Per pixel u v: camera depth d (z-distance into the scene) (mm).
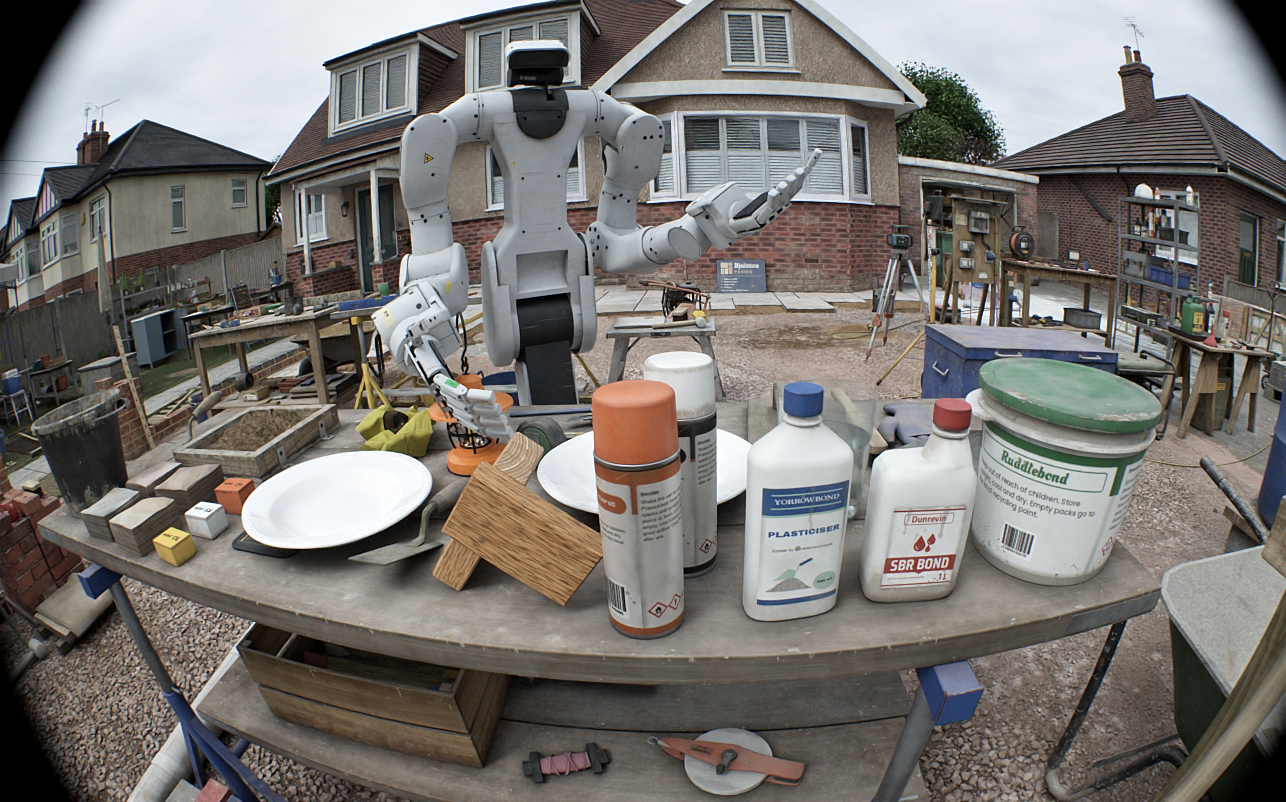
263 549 588
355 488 742
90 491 606
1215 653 593
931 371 2867
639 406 412
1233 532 1017
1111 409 417
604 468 434
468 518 479
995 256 4480
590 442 826
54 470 551
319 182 8031
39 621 1053
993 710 1136
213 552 570
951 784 947
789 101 7168
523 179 1047
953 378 2568
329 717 830
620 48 9541
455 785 790
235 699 874
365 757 816
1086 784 727
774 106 7213
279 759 1007
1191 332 2521
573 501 644
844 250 7816
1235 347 2245
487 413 610
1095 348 2385
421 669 1021
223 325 3097
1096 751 880
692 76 7120
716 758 839
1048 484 444
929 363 2893
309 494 708
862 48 6621
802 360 4569
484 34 8534
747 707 986
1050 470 440
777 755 861
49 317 6019
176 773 762
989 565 523
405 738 824
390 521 603
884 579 481
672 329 3292
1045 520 454
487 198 9286
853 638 453
